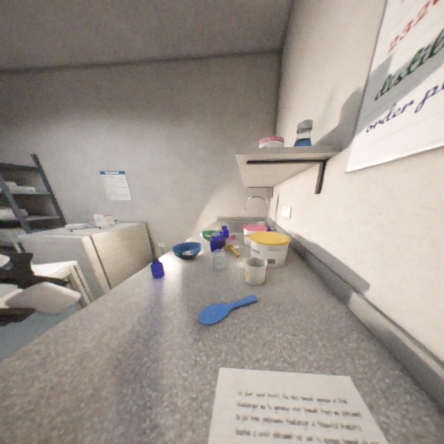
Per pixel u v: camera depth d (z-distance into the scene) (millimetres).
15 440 120
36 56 1001
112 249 1107
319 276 377
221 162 1228
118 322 235
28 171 1396
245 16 779
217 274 388
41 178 1382
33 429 126
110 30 845
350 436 123
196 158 1232
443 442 120
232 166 1232
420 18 165
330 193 353
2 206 1465
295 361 179
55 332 217
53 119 1216
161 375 165
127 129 1197
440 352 148
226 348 195
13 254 171
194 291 316
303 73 556
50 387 154
